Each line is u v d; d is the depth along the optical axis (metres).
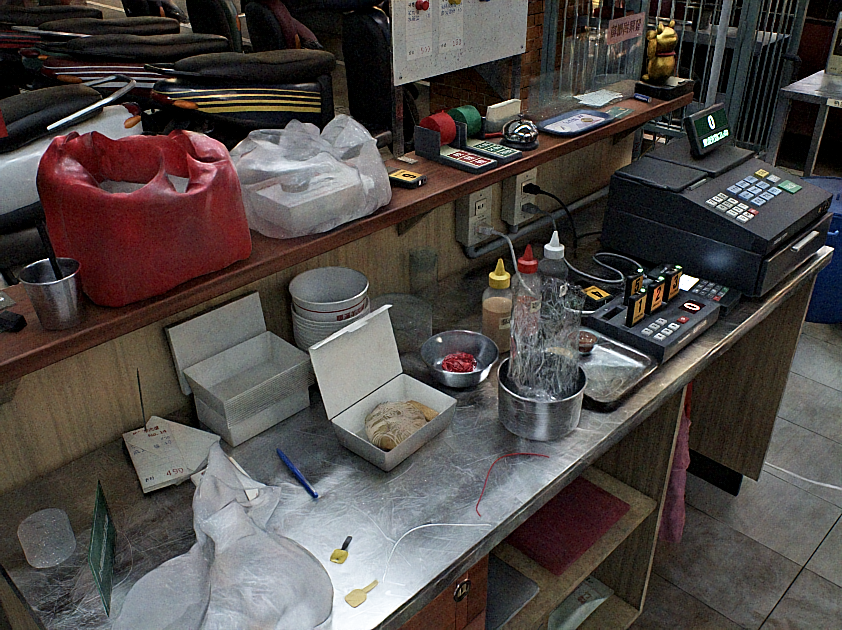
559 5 3.717
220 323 1.333
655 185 1.736
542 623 1.654
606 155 2.104
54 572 1.059
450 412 1.299
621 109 1.878
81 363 1.204
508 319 1.475
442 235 1.724
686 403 2.120
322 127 4.300
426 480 1.208
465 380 1.391
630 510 1.686
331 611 1.000
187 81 3.686
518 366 1.369
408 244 1.653
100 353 1.221
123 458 1.258
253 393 1.255
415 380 1.354
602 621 1.858
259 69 3.825
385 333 1.332
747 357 2.160
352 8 4.288
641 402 1.374
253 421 1.289
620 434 1.337
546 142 1.672
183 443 1.254
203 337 1.316
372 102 4.603
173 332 1.274
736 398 2.234
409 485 1.199
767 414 2.181
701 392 2.312
